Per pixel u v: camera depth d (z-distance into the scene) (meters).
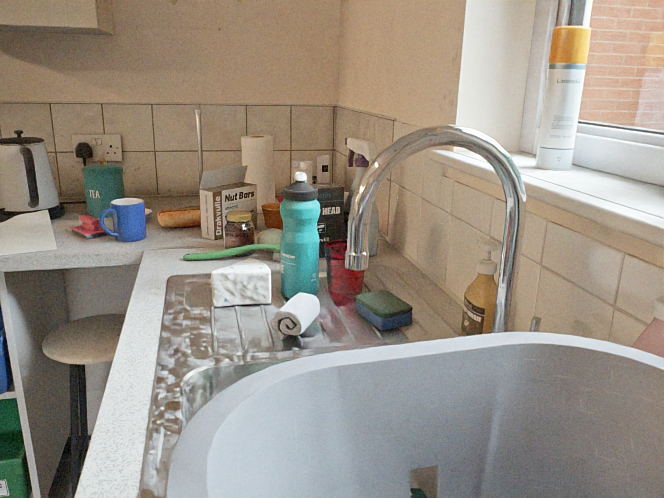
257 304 1.043
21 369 1.425
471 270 1.016
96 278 1.938
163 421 0.677
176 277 1.150
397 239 1.396
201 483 0.240
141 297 1.051
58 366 1.777
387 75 1.438
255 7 1.800
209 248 1.352
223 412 0.291
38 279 1.609
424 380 0.359
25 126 1.740
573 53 0.834
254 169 1.654
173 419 0.682
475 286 0.883
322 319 0.986
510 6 1.026
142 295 1.060
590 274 0.702
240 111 1.876
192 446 0.264
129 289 1.977
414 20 1.245
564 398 0.377
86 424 1.742
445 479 0.373
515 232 0.642
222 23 1.791
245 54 1.835
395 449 0.359
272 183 1.695
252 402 0.306
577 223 0.736
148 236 1.437
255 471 0.305
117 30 1.728
